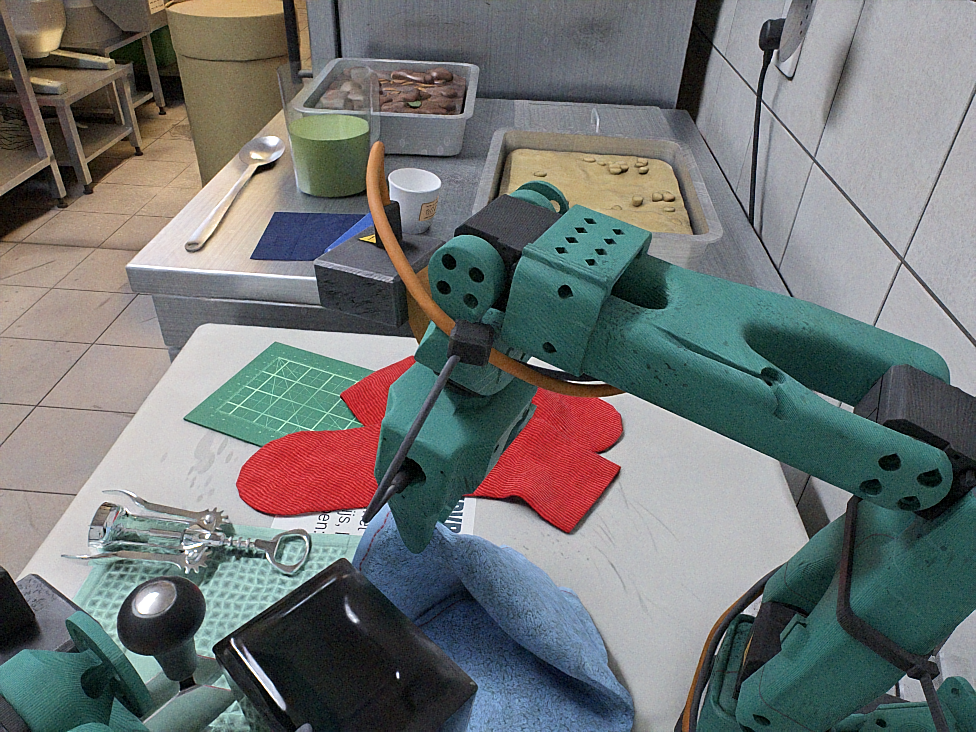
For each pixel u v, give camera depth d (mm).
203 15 2216
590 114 1248
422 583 377
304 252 808
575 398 660
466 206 929
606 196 890
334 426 619
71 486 1711
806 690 230
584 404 654
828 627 223
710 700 277
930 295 580
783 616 278
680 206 855
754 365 200
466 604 407
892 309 633
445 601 408
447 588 402
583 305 206
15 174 2675
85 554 504
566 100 1360
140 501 517
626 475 587
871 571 215
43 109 3603
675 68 1313
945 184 568
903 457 185
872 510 239
